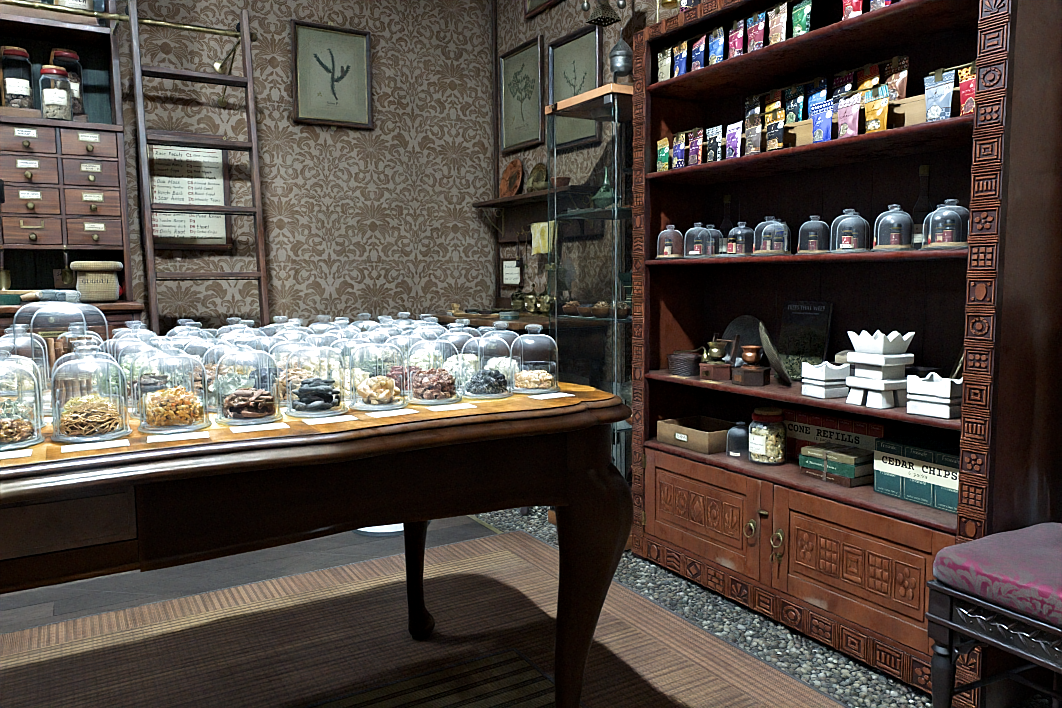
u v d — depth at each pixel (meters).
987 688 1.760
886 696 1.870
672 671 1.973
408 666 2.010
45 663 2.051
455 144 4.066
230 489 1.101
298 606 2.383
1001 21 1.626
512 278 4.075
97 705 1.846
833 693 1.893
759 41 2.231
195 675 1.978
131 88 3.305
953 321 2.069
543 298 3.691
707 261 2.402
